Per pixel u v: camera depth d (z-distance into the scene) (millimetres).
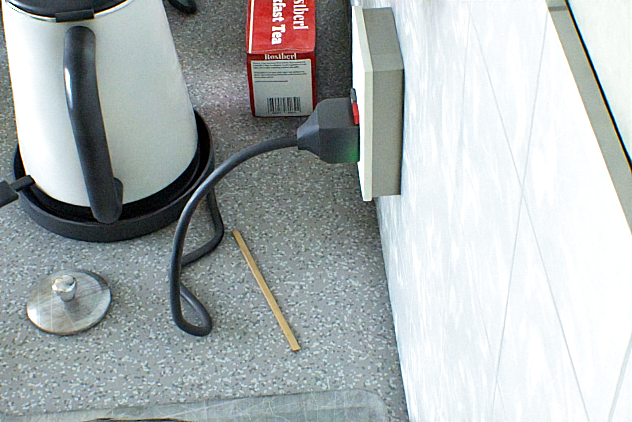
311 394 866
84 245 988
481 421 527
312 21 1073
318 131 781
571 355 351
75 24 865
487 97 455
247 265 965
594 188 312
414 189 716
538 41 364
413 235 739
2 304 944
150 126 944
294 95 1076
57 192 975
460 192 539
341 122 777
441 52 566
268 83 1066
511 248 430
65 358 903
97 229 976
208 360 897
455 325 586
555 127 350
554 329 371
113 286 954
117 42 885
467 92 500
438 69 580
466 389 565
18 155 1040
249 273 959
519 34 390
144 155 955
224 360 896
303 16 1079
